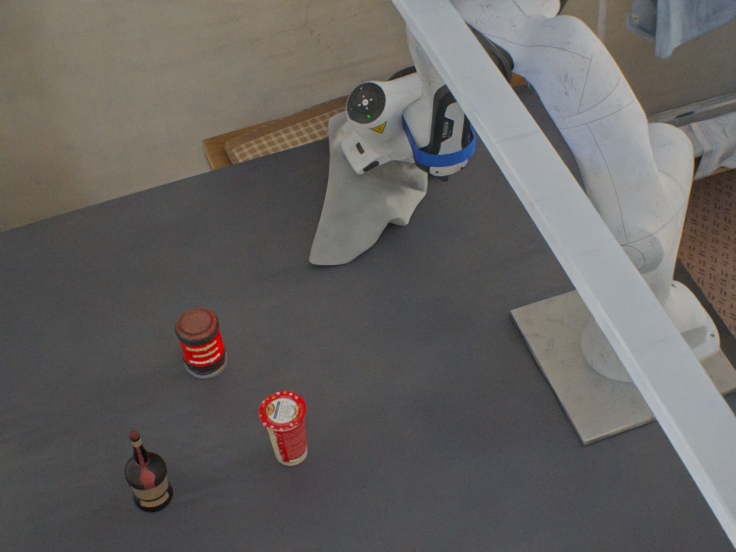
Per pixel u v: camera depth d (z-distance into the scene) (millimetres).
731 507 614
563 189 783
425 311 2002
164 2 2681
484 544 1699
